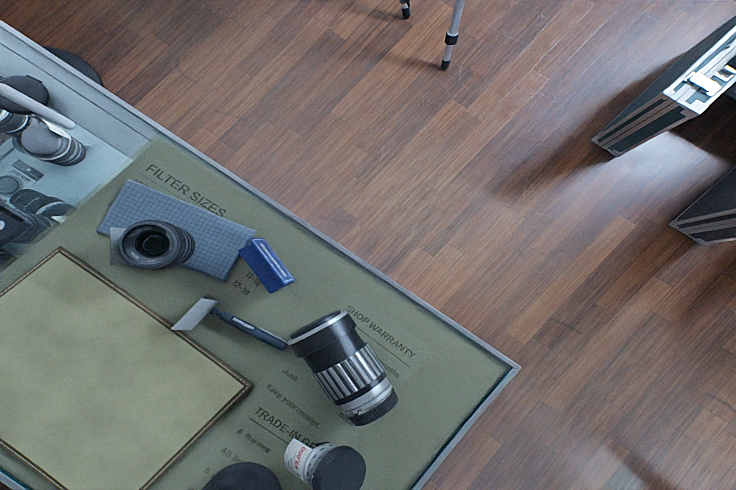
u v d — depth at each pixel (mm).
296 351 526
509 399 1469
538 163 1572
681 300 1513
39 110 570
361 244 1532
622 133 1461
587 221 1546
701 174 1567
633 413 1467
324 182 1560
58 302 588
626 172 1568
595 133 1586
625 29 1632
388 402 524
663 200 1556
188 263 598
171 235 543
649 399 1473
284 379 583
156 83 1602
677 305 1511
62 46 1614
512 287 1515
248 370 584
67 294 590
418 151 1576
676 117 1270
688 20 1635
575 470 1445
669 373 1483
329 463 509
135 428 569
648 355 1490
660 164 1572
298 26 1632
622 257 1530
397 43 1626
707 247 1536
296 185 1558
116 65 1608
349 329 529
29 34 1618
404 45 1625
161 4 1637
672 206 1553
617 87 1606
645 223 1545
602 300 1511
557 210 1550
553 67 1616
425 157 1573
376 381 522
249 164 1567
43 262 596
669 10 1640
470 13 1640
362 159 1571
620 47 1624
